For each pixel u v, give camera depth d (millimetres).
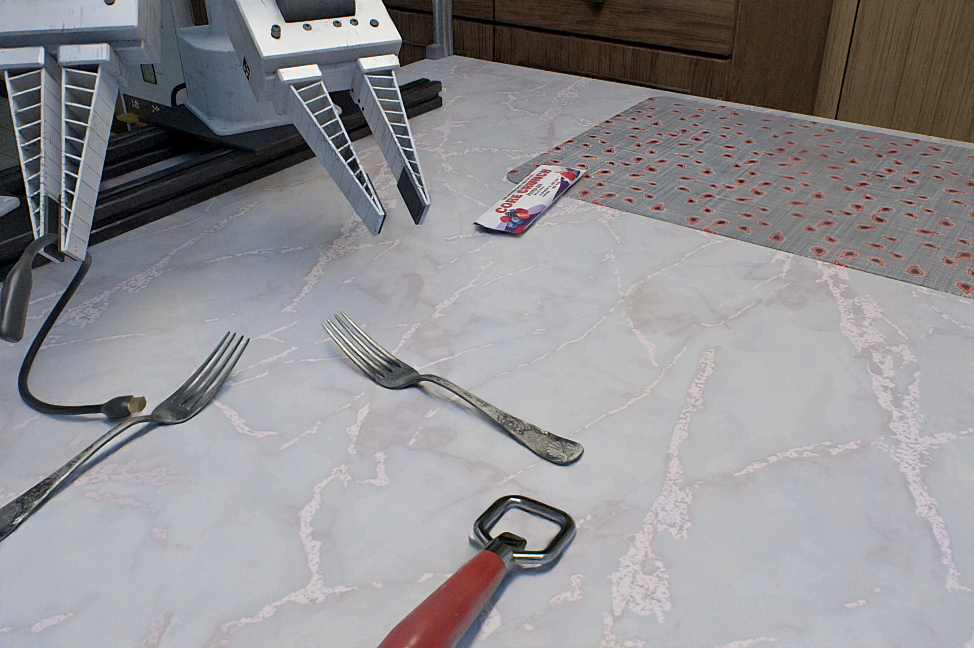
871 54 1555
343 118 887
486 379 543
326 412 515
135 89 2233
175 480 465
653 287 644
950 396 523
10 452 486
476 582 375
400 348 576
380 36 587
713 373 547
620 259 685
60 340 589
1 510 442
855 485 456
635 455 479
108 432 480
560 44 1411
